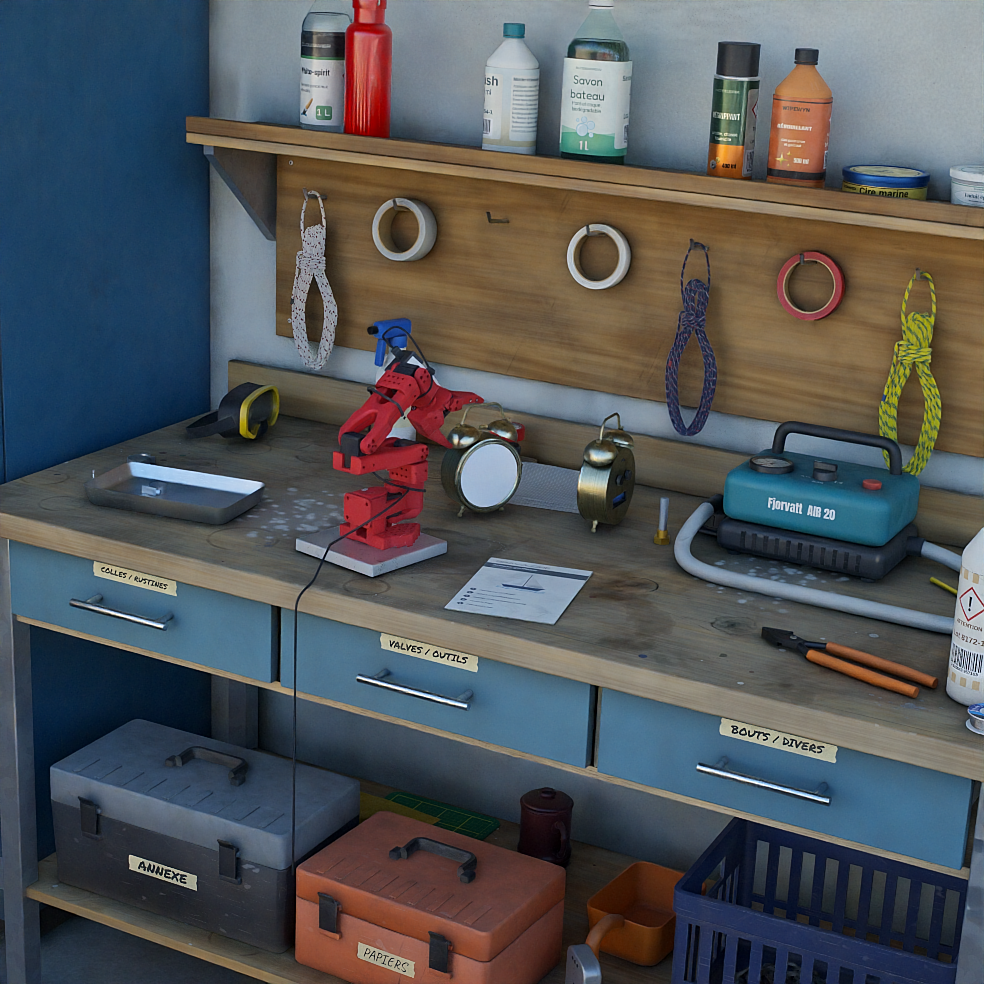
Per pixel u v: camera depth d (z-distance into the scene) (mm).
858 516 2655
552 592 2585
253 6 3219
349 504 2680
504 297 3106
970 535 2829
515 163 2832
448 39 3060
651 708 2401
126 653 3383
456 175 2885
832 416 2888
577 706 2453
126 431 3270
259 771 3036
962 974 2298
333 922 2805
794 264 2838
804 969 2606
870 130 2771
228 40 3259
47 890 3054
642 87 2922
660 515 2794
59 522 2782
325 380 3313
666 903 3059
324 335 3249
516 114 2929
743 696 2301
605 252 3000
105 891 3036
